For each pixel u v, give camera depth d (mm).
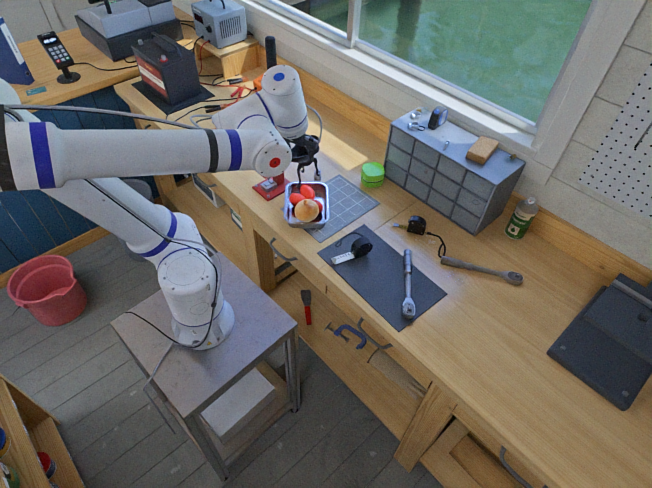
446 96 1587
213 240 2387
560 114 1263
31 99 1987
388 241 1491
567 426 1091
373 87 1772
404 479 1819
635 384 1135
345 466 1848
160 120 974
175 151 927
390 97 1729
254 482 1803
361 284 1364
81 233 2564
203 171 995
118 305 2358
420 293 1345
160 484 1793
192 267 1218
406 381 1854
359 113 1899
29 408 1757
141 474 1816
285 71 1110
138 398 2025
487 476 1598
